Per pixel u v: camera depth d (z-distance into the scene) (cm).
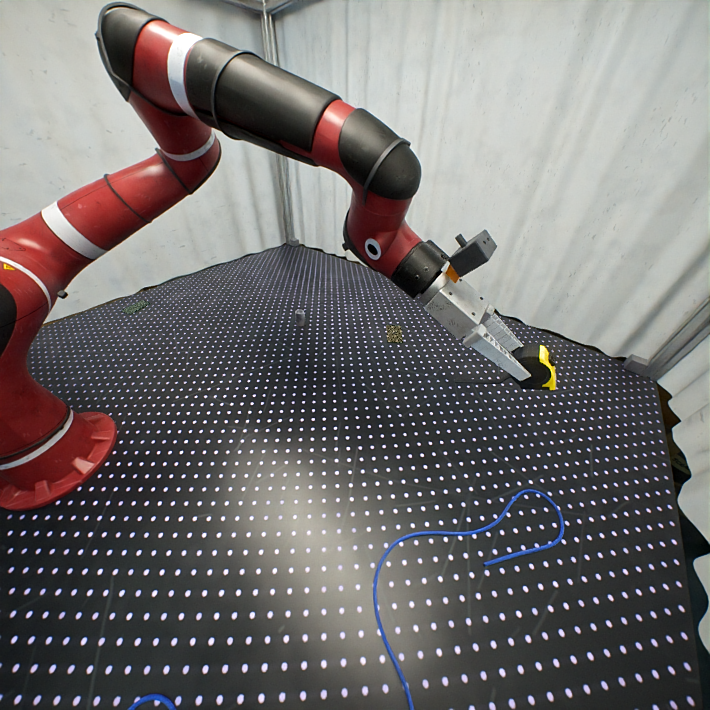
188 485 43.6
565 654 27.5
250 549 36.5
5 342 30.5
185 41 26.4
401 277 39.8
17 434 35.1
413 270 38.3
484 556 35.8
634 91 47.1
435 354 72.3
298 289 102.7
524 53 55.5
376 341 76.7
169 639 28.5
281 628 29.8
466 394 60.8
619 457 47.3
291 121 26.6
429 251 38.4
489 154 70.3
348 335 79.0
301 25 86.6
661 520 38.2
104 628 28.9
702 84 41.6
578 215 62.7
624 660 26.7
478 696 25.3
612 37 45.6
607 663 26.6
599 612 30.2
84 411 55.3
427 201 90.5
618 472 44.9
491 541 37.3
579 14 46.8
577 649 27.7
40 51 59.5
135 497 41.5
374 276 112.9
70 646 27.4
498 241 80.1
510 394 60.7
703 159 45.6
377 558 35.9
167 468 45.8
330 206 120.7
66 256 41.6
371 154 26.7
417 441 51.2
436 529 38.8
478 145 71.4
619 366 68.4
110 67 28.7
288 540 37.6
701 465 42.9
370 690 25.8
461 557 35.8
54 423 40.3
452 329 39.6
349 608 31.5
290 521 39.8
